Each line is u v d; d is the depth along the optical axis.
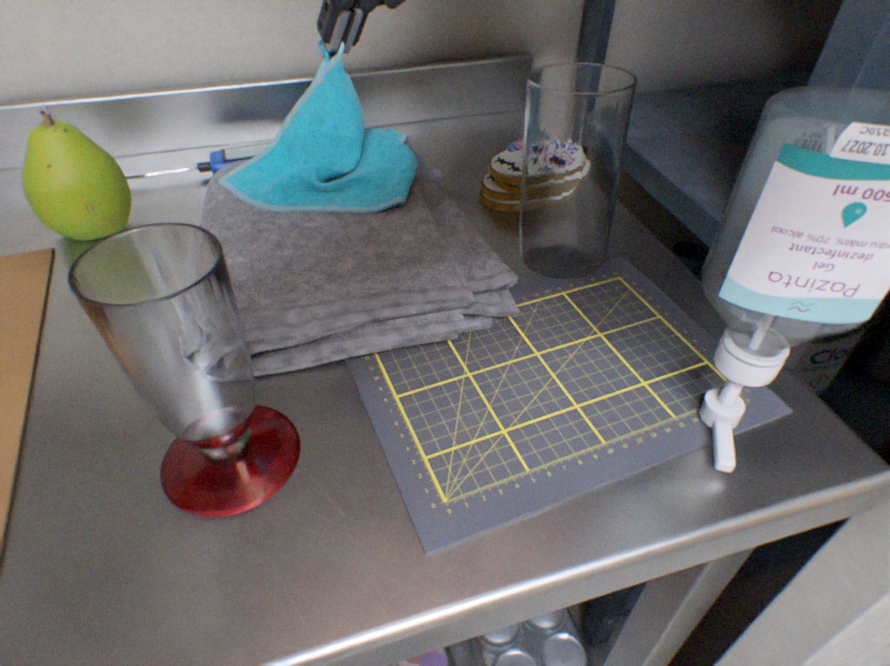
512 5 0.640
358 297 0.388
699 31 0.728
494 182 0.538
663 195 0.596
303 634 0.268
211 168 0.562
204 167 0.568
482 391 0.372
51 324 0.419
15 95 0.560
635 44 0.714
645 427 0.352
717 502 0.320
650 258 0.484
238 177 0.488
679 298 0.446
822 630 0.426
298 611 0.276
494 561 0.294
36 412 0.361
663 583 0.525
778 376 0.388
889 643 0.503
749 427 0.354
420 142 0.637
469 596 0.281
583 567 0.293
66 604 0.278
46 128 0.450
